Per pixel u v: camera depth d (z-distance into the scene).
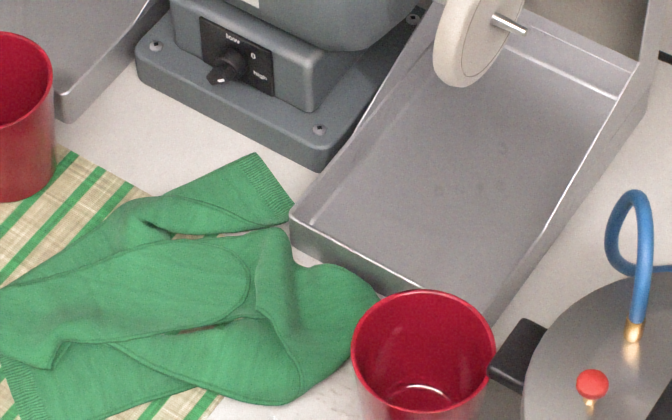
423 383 1.184
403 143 1.307
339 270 1.226
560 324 1.060
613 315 1.057
